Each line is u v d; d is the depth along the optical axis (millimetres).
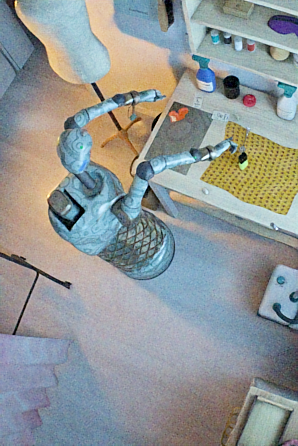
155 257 2481
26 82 3089
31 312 2524
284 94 1959
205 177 2020
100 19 2074
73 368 2422
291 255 2698
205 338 2520
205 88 2128
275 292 2357
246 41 1727
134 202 1668
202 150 1758
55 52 1796
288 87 1897
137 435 2303
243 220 2516
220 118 2119
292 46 1482
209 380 2437
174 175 2021
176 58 2195
